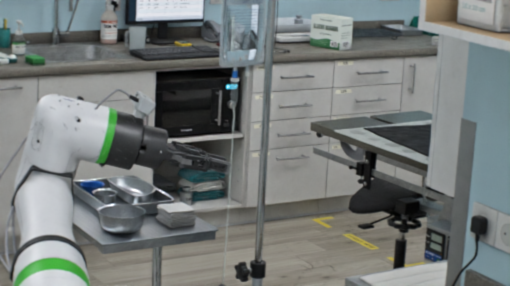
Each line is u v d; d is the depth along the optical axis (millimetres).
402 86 6518
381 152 4461
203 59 5811
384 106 6485
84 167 5633
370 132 4659
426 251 4441
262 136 2625
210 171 6208
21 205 2034
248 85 6025
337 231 6210
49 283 1776
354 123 4824
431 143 2892
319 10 6880
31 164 2083
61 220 1981
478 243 2667
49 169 2076
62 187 2072
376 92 6433
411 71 6526
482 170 2636
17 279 1833
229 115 6049
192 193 6098
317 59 6160
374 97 6434
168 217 3150
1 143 5384
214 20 6536
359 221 6401
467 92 2659
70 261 1847
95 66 5520
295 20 6622
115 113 2094
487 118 2607
